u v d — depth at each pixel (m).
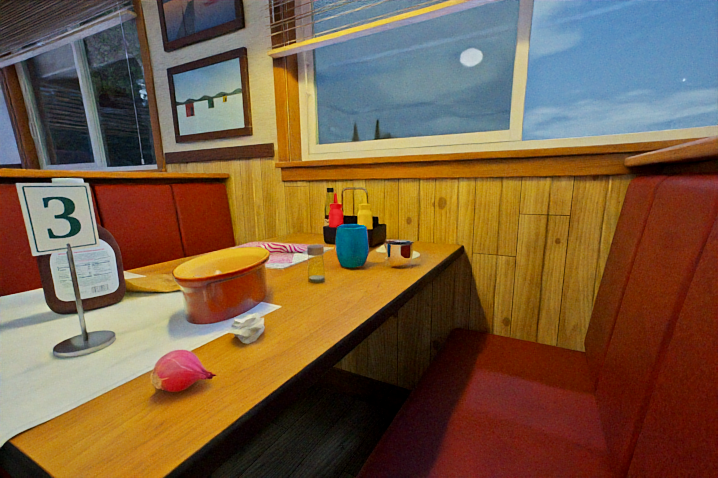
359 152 1.406
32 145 2.858
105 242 0.624
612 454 0.599
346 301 0.653
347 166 1.350
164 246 1.409
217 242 1.633
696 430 0.374
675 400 0.426
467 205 1.160
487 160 1.092
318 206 1.469
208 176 1.580
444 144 1.237
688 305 0.442
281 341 0.494
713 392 0.358
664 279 0.532
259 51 1.477
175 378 0.365
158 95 1.869
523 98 1.089
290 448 1.261
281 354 0.457
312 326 0.543
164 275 0.837
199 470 0.295
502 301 1.159
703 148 0.457
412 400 0.818
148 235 1.355
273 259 0.988
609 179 0.959
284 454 1.234
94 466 0.285
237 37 1.524
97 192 1.214
